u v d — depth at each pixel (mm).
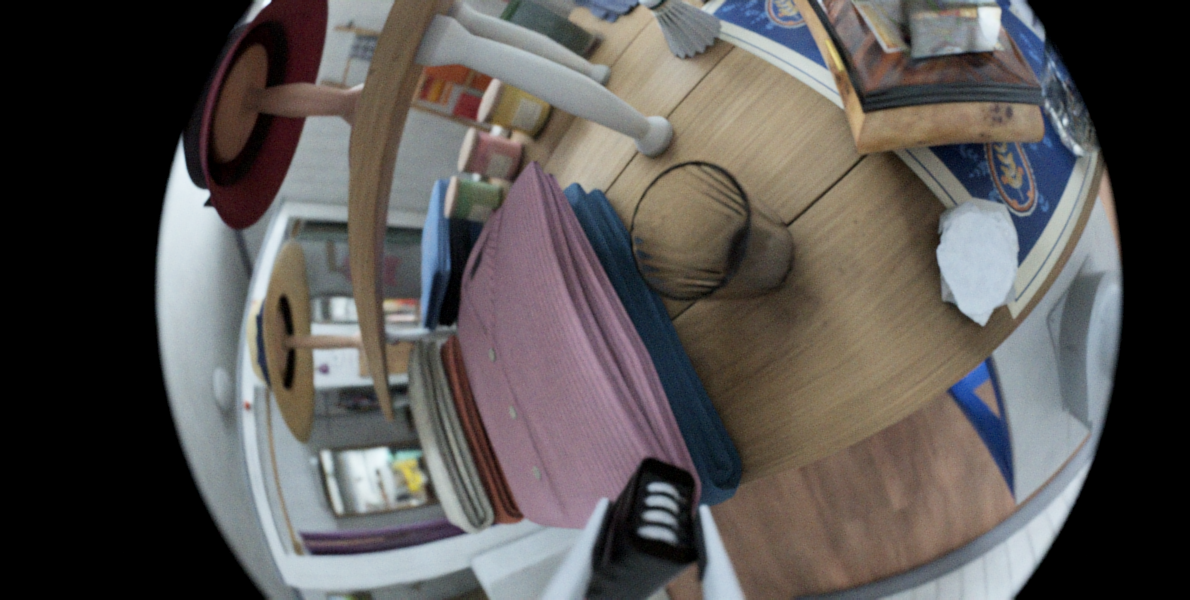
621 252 263
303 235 1203
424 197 1945
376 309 226
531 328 206
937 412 519
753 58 194
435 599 1088
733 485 182
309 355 377
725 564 60
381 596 764
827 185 166
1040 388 78
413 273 2475
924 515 453
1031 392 89
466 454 320
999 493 245
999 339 82
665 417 175
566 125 386
